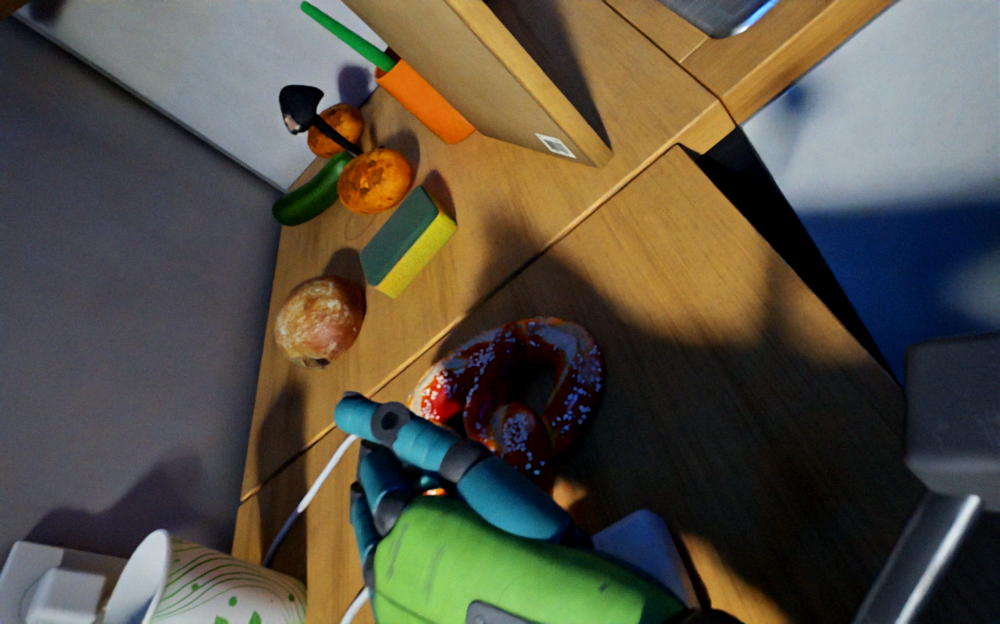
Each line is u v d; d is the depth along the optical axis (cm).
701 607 22.5
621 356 31.9
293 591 40.9
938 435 9.3
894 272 51.0
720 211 31.8
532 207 44.8
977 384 9.3
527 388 35.9
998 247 51.3
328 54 86.1
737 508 23.9
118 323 60.2
